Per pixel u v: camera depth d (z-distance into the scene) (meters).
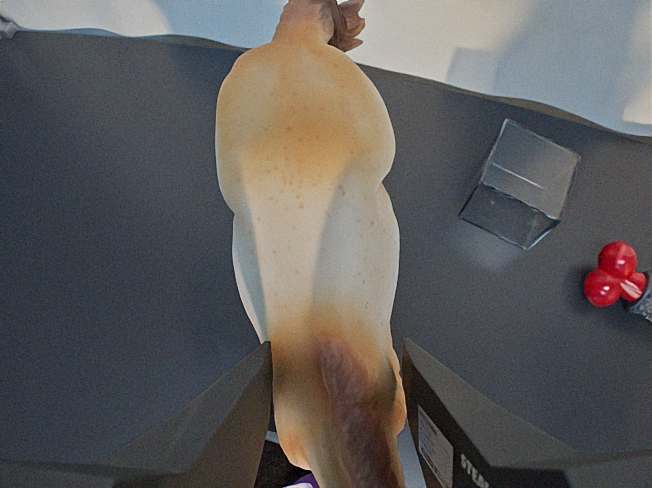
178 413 0.085
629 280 0.391
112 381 0.398
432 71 0.500
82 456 0.374
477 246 0.444
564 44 0.415
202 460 0.073
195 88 0.507
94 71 0.519
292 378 0.116
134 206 0.457
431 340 0.413
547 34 0.408
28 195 0.462
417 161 0.475
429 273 0.435
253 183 0.113
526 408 0.392
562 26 0.394
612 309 0.422
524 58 0.444
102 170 0.471
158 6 0.493
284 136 0.111
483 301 0.425
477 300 0.426
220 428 0.081
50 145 0.483
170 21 0.516
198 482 0.071
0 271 0.432
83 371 0.400
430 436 0.095
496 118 0.495
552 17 0.386
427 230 0.449
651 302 0.381
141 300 0.424
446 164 0.474
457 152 0.479
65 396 0.392
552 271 0.435
